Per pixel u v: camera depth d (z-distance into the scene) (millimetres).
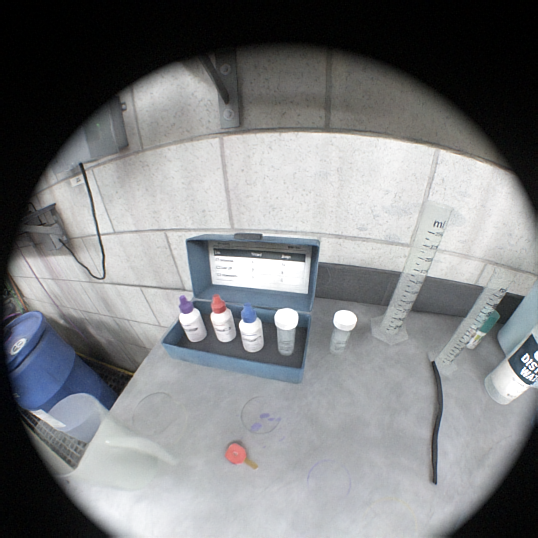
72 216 513
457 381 312
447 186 305
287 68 235
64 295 858
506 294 358
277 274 424
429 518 173
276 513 198
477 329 261
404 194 340
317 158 335
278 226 443
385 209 369
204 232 487
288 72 239
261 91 268
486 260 370
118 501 189
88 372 795
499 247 341
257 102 283
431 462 224
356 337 398
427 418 271
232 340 383
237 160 362
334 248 451
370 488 212
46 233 507
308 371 345
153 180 412
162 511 190
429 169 297
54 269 729
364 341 390
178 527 179
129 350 1068
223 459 244
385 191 346
